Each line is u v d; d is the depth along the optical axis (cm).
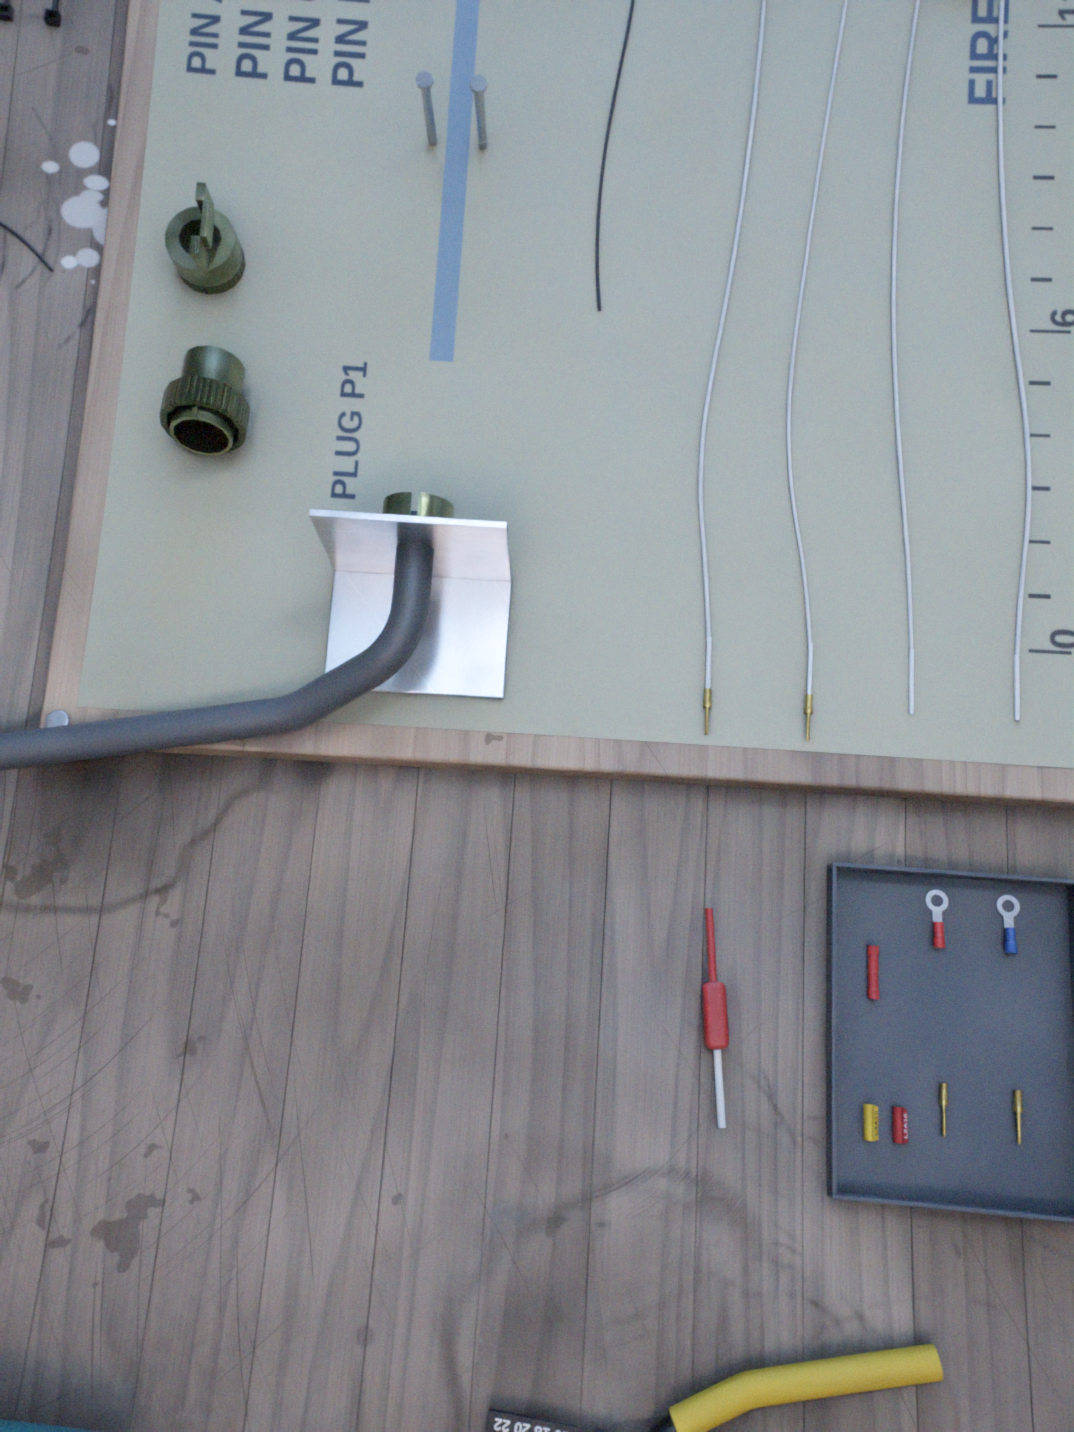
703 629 60.7
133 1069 58.3
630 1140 57.7
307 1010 58.8
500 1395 55.6
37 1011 58.8
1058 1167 57.5
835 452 62.6
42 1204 57.1
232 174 65.4
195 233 63.6
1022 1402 55.8
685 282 64.4
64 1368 55.9
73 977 59.1
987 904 59.8
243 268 64.2
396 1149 57.6
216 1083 58.1
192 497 61.9
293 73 66.6
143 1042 58.5
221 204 65.1
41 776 61.0
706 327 63.9
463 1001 58.9
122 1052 58.4
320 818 60.6
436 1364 55.9
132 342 63.6
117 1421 55.5
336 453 62.5
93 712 59.8
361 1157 57.5
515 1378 55.8
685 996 59.0
